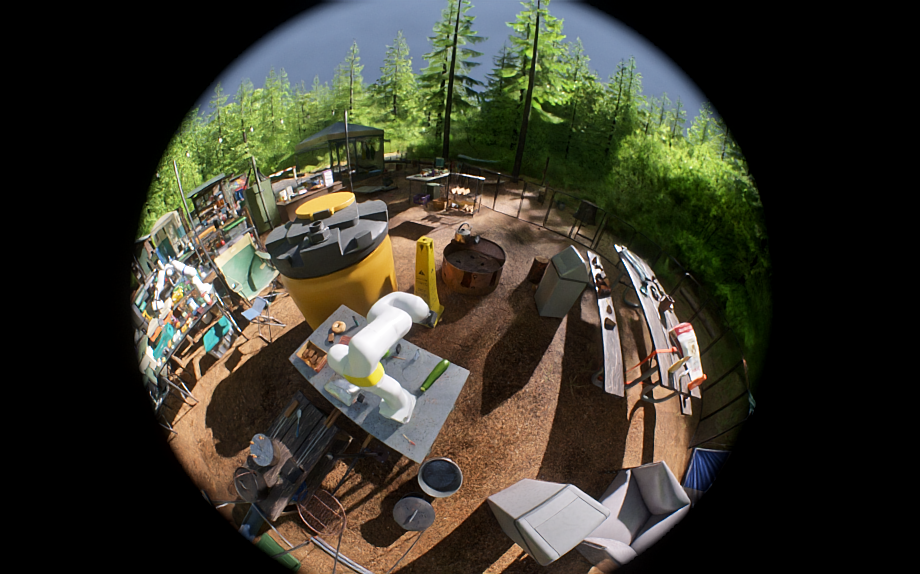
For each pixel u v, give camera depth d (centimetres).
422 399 79.6
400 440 64.8
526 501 60.5
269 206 193.1
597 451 106.2
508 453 115.3
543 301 213.5
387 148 1668.5
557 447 115.5
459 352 181.8
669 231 346.8
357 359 36.4
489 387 157.6
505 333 201.4
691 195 249.7
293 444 68.5
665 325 120.6
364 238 104.9
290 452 64.0
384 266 134.9
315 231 86.6
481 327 205.2
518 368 172.1
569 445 115.3
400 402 64.3
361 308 130.3
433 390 83.2
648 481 41.6
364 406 73.3
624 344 193.4
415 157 1154.9
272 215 204.5
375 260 124.1
